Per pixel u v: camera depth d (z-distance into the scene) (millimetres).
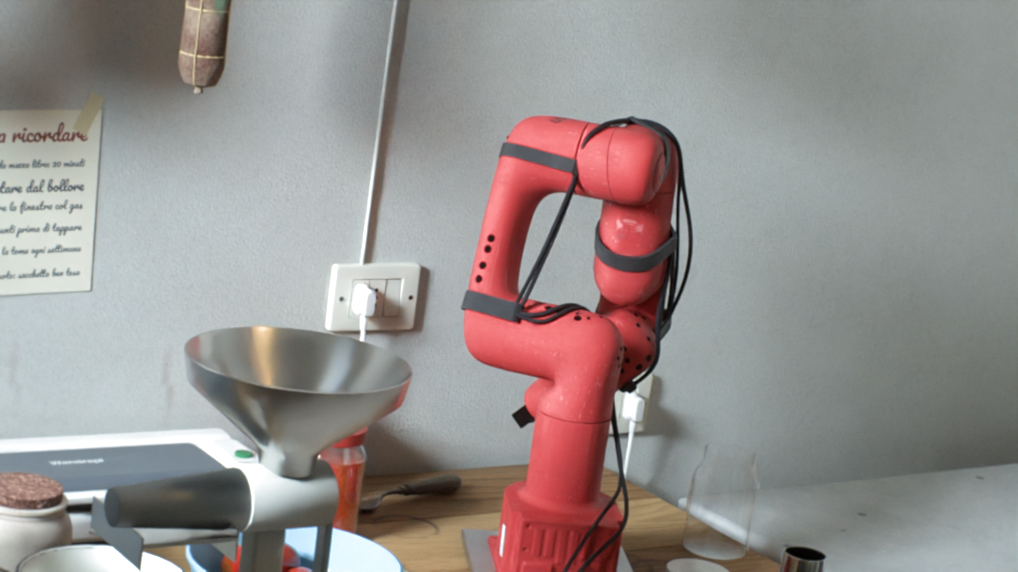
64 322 2365
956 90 3039
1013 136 3129
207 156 2411
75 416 2401
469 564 2362
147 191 2381
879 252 3034
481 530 2459
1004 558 2740
